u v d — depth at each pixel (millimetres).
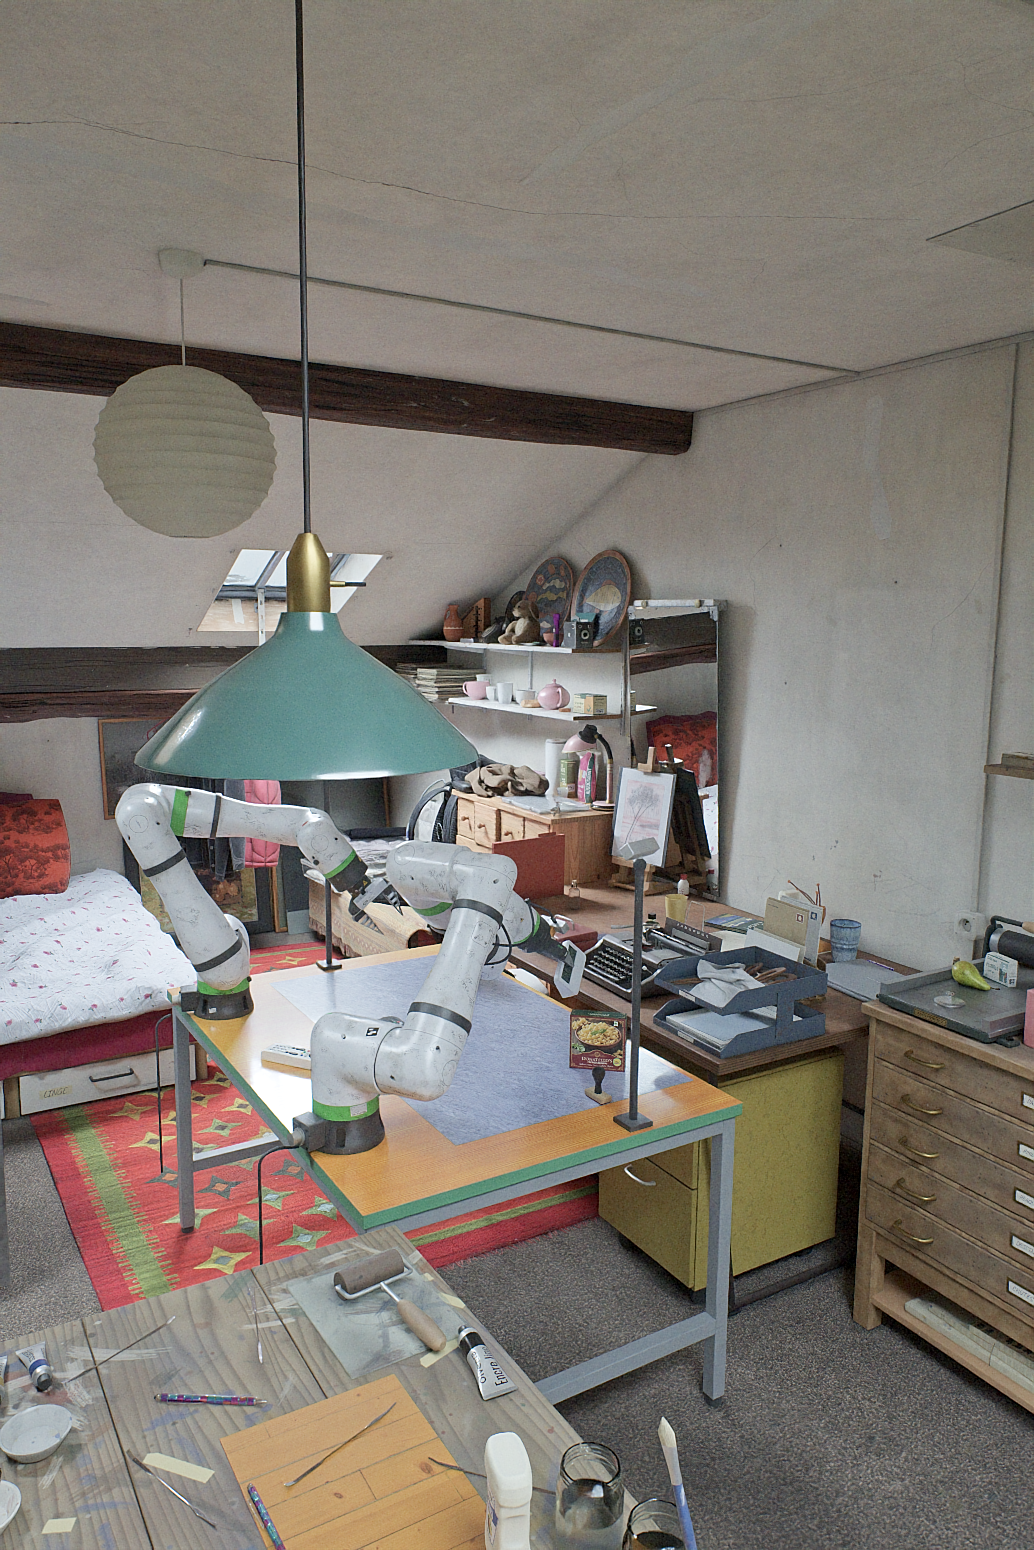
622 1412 2444
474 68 1483
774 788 3710
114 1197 3319
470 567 4844
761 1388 2525
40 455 3387
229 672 918
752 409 3686
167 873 2589
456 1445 1346
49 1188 3374
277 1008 2915
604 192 1911
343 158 1779
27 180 1881
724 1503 2196
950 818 3110
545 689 4566
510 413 3575
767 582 3677
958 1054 2446
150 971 4176
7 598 4235
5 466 3404
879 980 3057
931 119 1622
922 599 3145
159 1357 1500
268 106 1599
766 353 3059
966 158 1757
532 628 4647
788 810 3659
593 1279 2935
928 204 1953
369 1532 1214
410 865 2300
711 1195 2414
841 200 1938
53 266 2347
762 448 3658
